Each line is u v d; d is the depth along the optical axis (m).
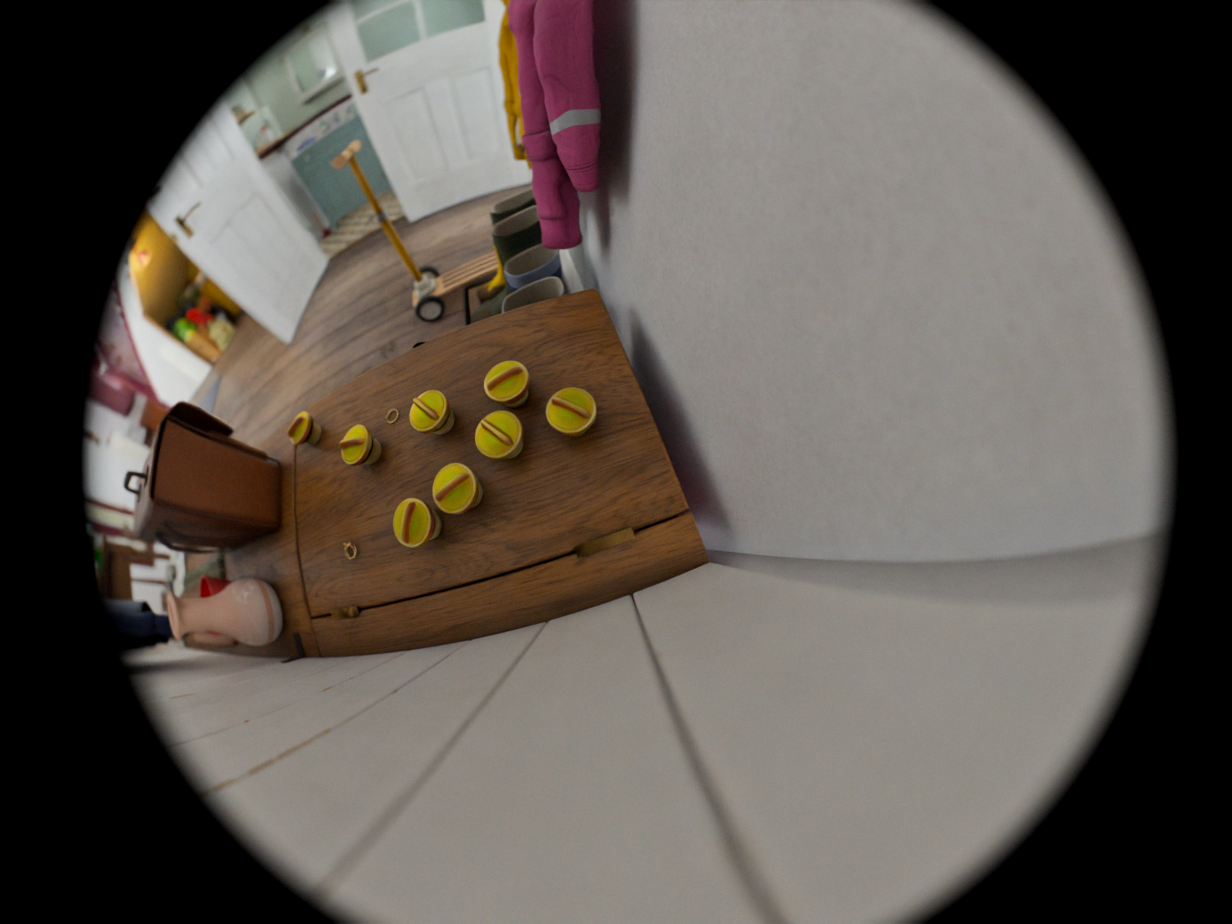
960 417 0.068
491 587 0.267
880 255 0.076
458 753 0.060
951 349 0.064
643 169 0.211
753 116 0.082
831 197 0.081
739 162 0.114
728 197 0.141
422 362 0.331
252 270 0.434
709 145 0.124
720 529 0.370
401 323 0.877
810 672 0.063
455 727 0.079
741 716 0.058
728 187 0.136
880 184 0.056
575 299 0.371
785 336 0.157
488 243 1.019
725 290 0.195
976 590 0.052
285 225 0.534
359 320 0.879
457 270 0.873
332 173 0.712
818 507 0.175
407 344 0.852
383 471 0.288
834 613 0.087
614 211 0.329
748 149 0.102
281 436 0.281
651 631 0.153
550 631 0.216
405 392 0.317
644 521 0.297
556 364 0.340
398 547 0.266
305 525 0.253
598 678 0.111
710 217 0.168
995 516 0.056
